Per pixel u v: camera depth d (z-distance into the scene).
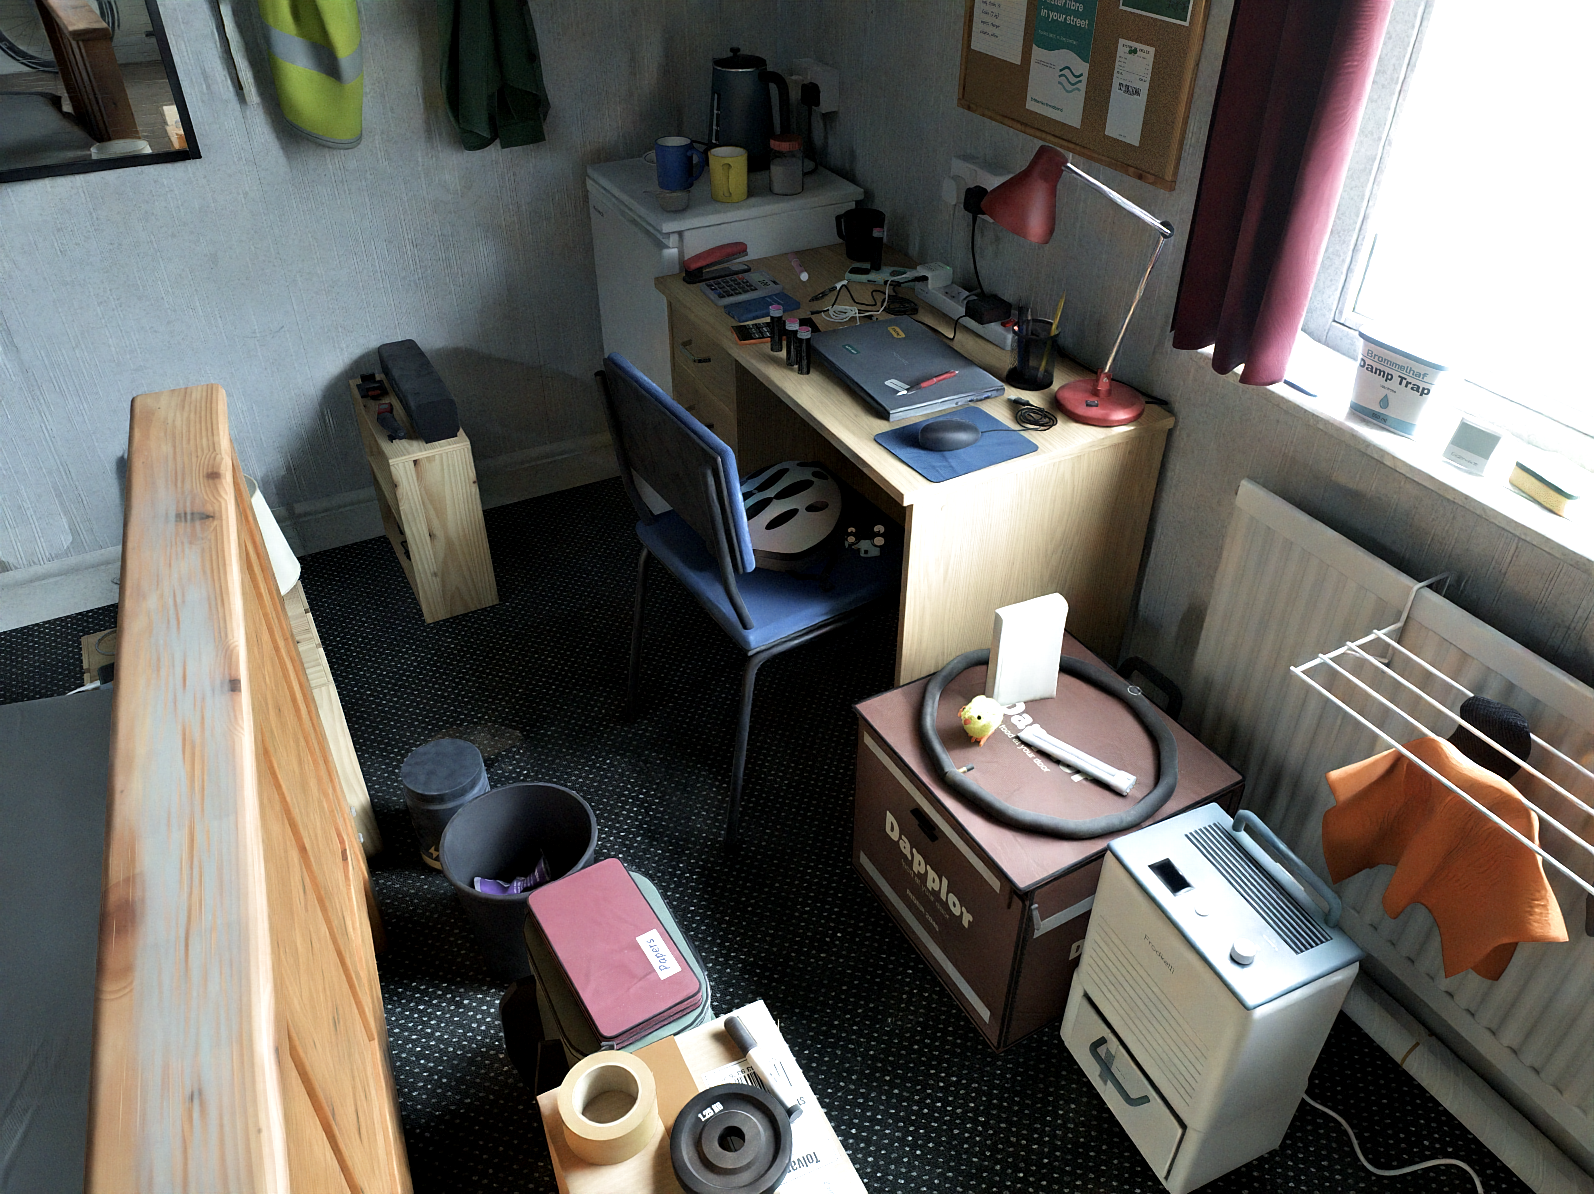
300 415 2.721
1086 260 2.049
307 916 1.188
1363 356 1.592
